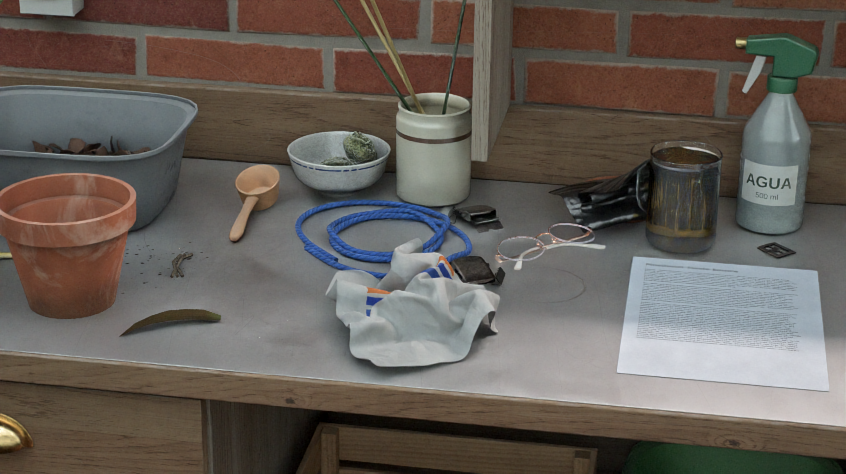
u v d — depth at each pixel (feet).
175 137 6.692
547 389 5.586
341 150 7.317
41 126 7.274
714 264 6.519
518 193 7.175
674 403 5.509
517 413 5.549
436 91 7.277
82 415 5.881
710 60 7.031
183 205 7.007
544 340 5.914
